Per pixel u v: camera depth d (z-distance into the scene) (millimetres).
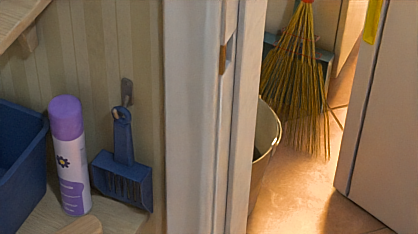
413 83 1900
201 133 1275
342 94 2567
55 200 1509
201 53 1171
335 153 2411
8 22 1143
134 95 1313
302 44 2418
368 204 2235
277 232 2232
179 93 1244
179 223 1456
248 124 1415
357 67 2007
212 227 1439
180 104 1259
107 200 1508
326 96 2533
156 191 1448
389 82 1954
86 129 1425
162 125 1329
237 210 1489
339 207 2284
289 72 2318
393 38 1876
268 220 2258
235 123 1310
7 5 1166
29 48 1318
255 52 1311
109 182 1494
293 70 2478
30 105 1453
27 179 1416
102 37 1260
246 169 1505
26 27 1164
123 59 1271
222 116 1261
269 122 2169
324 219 2258
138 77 1282
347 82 2601
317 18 2345
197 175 1350
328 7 2304
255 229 2239
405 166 2056
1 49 1124
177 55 1193
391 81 1947
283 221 2255
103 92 1342
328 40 2377
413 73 1885
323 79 2449
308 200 2301
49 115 1331
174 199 1413
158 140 1357
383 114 2022
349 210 2277
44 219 1481
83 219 1427
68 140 1350
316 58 2365
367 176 2181
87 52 1297
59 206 1500
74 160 1385
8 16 1151
